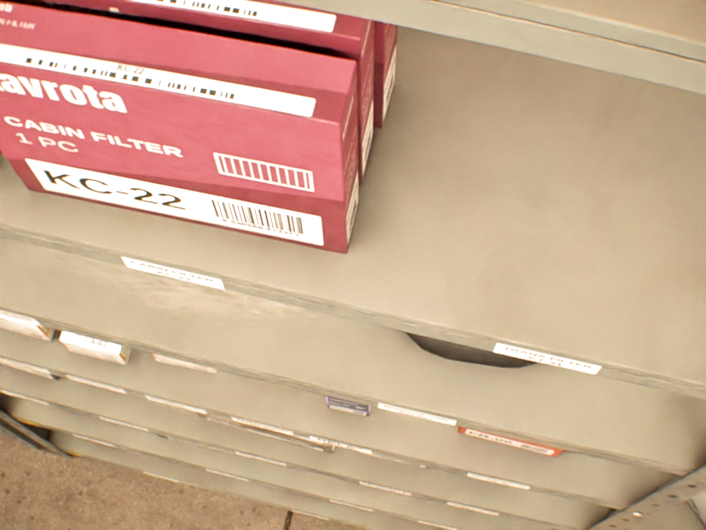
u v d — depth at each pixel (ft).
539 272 2.639
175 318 3.601
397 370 3.545
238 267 2.648
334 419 4.427
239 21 2.080
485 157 2.730
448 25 1.378
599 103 2.774
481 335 2.598
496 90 2.786
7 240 3.688
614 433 3.476
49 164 2.509
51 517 7.700
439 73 2.801
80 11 2.157
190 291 3.629
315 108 2.012
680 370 2.564
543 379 3.532
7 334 4.540
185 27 2.141
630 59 1.345
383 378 3.537
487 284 2.631
